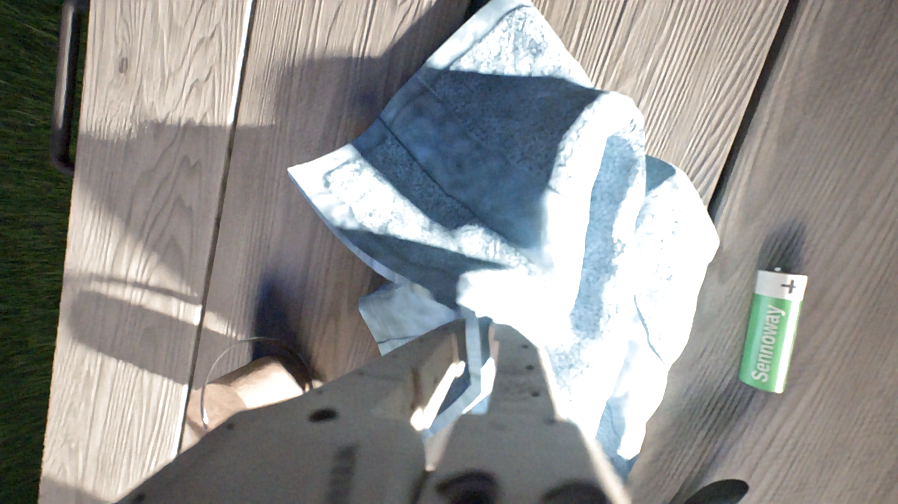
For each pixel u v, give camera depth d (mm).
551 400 65
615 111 122
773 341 137
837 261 141
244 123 210
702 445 159
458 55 165
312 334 210
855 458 145
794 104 141
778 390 138
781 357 136
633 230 129
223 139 215
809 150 141
